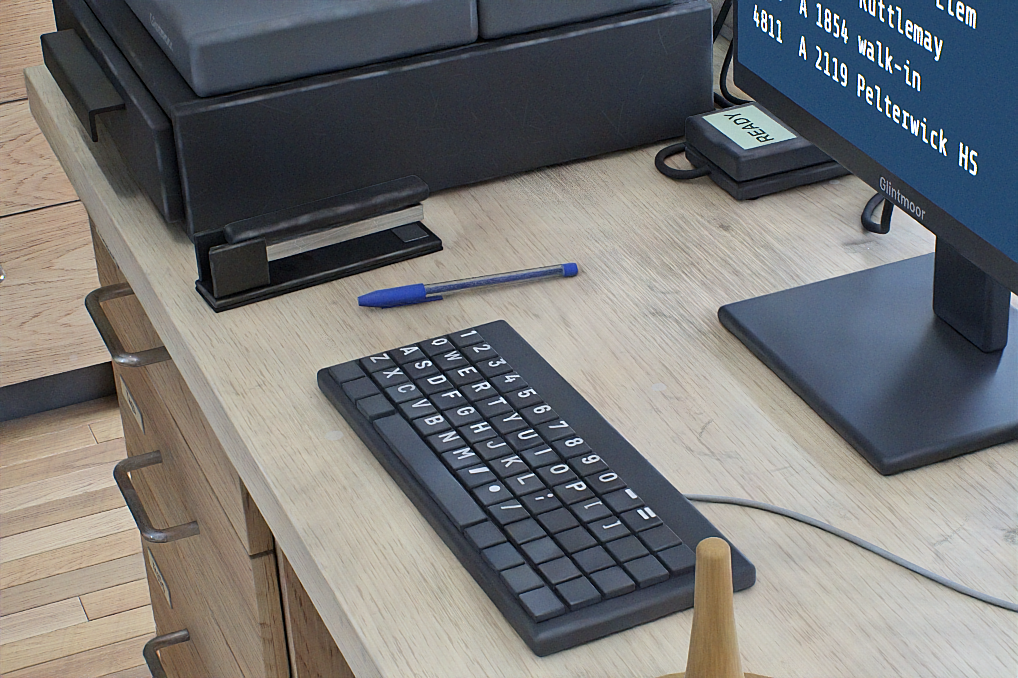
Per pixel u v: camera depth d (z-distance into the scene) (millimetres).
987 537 1148
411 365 1295
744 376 1302
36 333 3038
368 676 1106
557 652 1082
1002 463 1207
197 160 1451
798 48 1321
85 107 1523
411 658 1084
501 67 1508
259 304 1411
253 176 1472
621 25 1530
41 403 3167
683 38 1553
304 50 1457
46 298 3020
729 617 933
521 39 1512
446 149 1519
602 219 1491
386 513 1196
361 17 1462
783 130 1513
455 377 1280
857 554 1140
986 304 1269
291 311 1400
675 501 1166
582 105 1546
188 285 1438
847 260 1421
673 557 1114
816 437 1240
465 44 1504
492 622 1106
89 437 3108
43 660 2666
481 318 1380
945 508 1173
